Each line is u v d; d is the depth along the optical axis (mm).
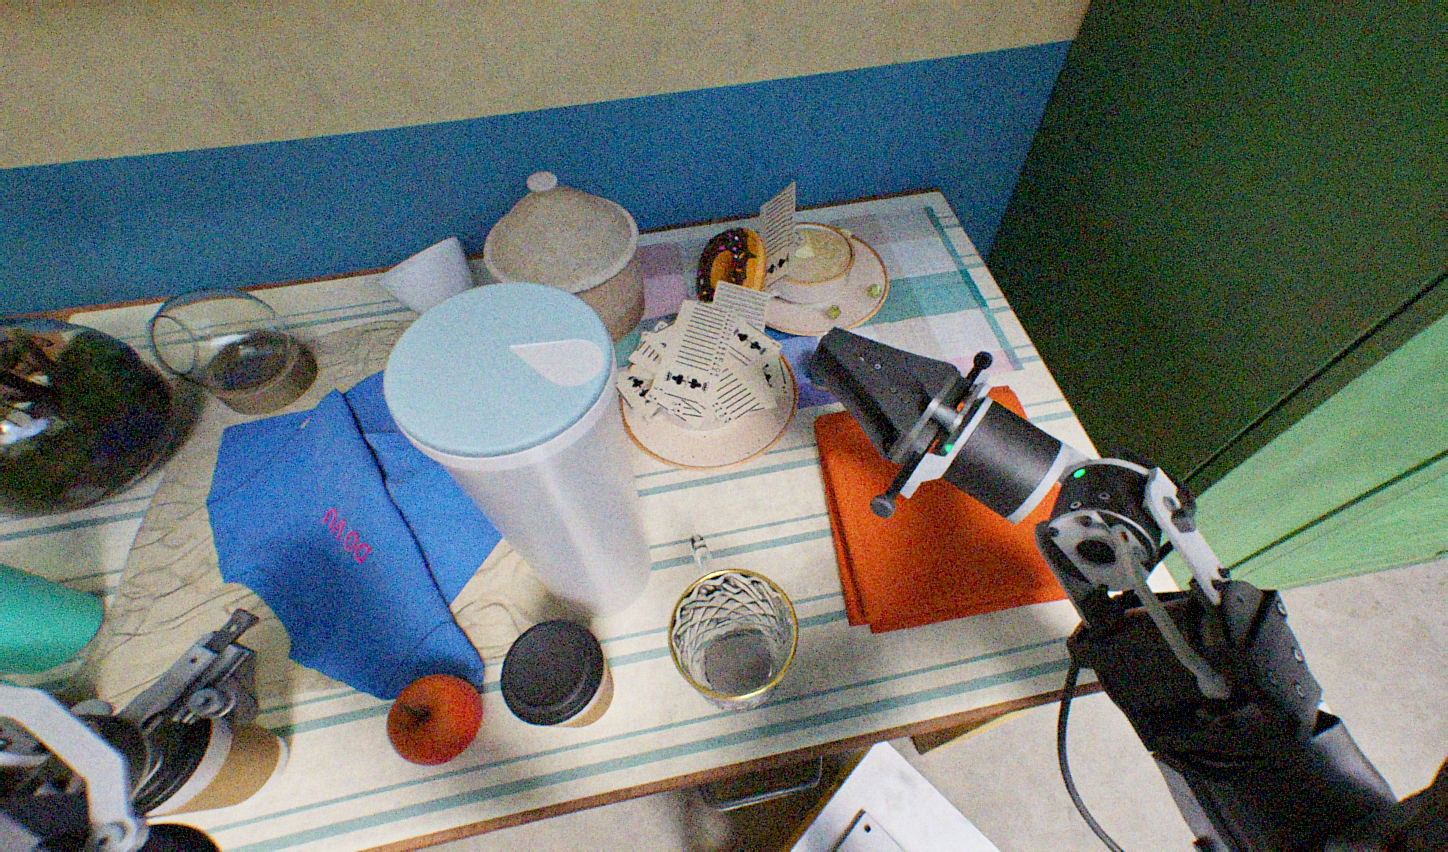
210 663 344
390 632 505
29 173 622
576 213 583
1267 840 299
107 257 706
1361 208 458
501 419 278
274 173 662
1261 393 558
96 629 514
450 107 641
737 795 524
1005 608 508
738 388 555
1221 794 306
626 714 473
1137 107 638
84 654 508
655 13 607
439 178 700
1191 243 602
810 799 1172
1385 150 439
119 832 205
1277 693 294
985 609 501
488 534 554
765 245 669
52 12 526
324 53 582
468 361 295
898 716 468
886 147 782
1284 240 515
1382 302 456
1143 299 675
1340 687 1264
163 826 253
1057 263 810
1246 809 303
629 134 702
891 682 482
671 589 526
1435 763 1191
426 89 623
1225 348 586
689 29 624
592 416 292
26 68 554
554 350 302
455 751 430
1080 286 773
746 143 740
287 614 519
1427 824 193
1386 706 1245
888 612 481
